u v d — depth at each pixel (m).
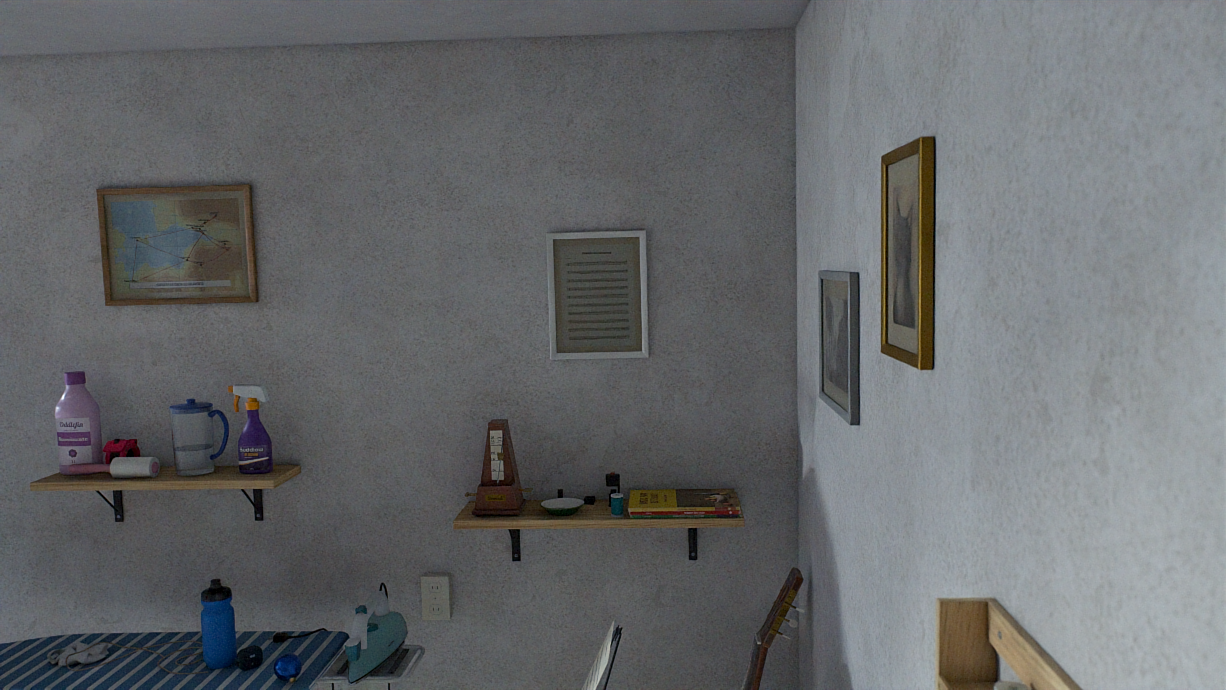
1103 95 0.723
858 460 1.699
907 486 1.348
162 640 2.511
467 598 2.602
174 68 2.508
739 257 2.478
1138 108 0.670
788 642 2.567
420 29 2.344
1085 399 0.764
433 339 2.540
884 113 1.449
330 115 2.499
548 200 2.490
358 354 2.554
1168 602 0.641
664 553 2.561
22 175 2.556
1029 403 0.884
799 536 2.511
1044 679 0.833
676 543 2.557
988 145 0.984
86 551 2.646
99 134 2.535
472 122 2.481
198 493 2.613
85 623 2.666
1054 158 0.817
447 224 2.509
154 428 2.603
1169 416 0.636
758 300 2.486
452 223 2.508
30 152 2.549
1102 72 0.724
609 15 2.250
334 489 2.592
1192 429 0.608
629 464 2.544
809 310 2.260
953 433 1.124
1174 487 0.631
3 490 2.642
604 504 2.501
